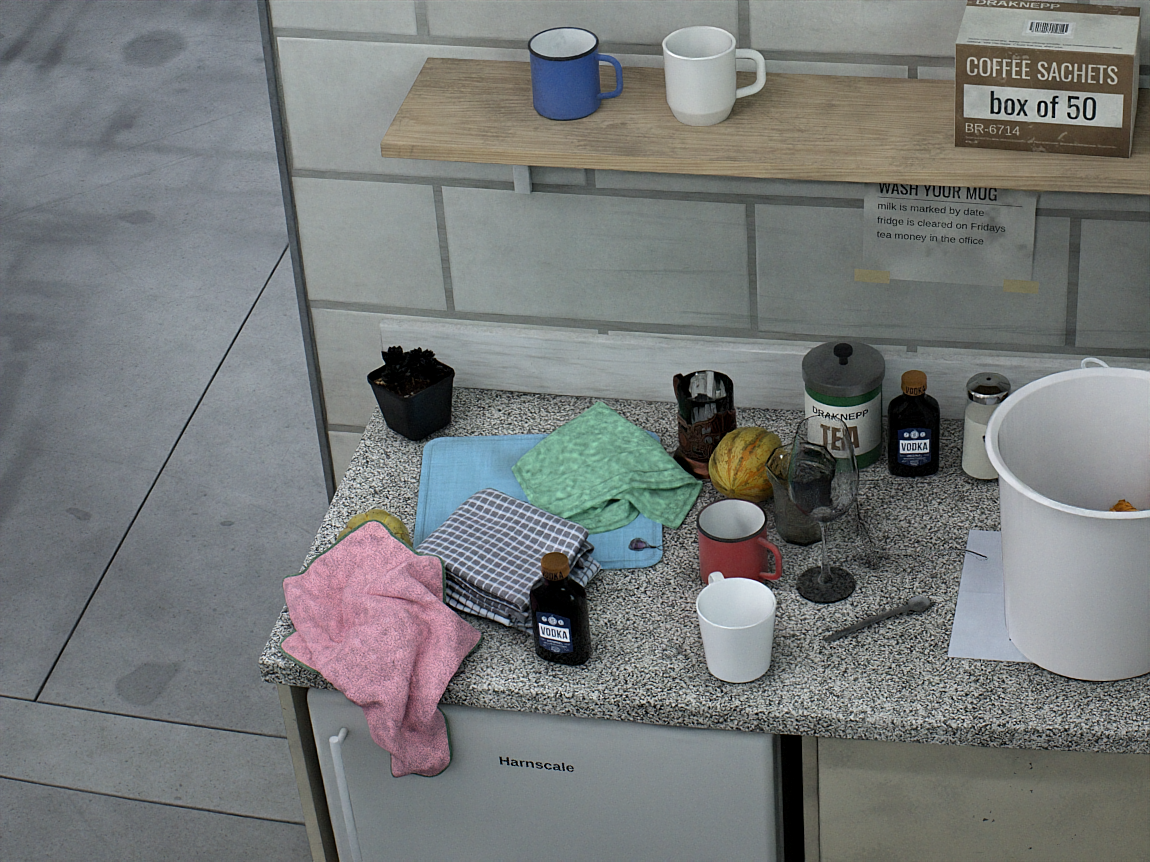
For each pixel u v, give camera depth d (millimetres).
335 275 3231
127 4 6404
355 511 3014
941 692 2693
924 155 2811
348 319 3259
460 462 3098
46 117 5852
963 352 3143
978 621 2800
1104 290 3075
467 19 3033
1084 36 2776
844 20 2962
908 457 3040
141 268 5230
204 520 4435
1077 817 2710
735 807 2759
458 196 3148
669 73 2867
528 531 2864
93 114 5861
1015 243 3060
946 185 2785
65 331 5008
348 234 3199
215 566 4313
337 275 3230
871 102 2926
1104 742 2628
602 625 2814
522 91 2973
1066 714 2650
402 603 2755
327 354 3290
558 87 2882
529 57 3044
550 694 2707
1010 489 2643
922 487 3038
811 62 2994
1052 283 3081
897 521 2978
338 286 3238
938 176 2782
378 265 3213
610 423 3106
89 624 4157
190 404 4772
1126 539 2582
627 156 2828
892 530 2962
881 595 2851
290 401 4782
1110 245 3046
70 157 5673
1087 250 3053
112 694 3990
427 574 2790
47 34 6257
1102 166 2776
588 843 2821
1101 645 2664
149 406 4765
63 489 4515
